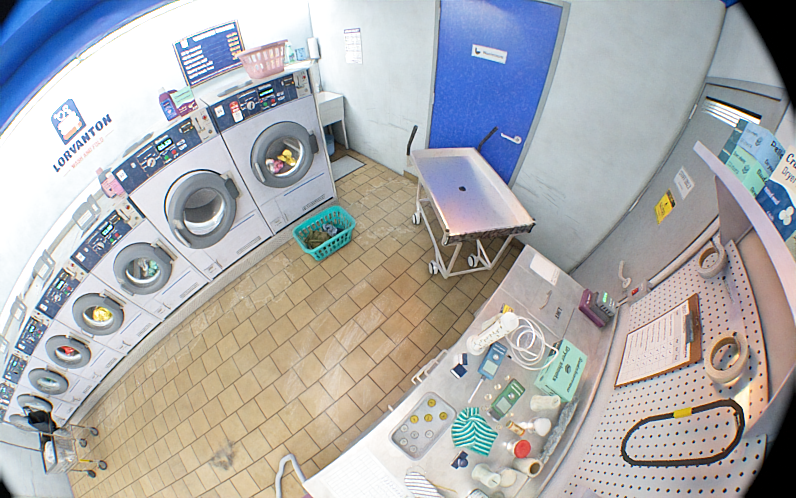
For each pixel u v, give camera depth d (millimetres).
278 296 1831
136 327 1269
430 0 1067
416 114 2007
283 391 1368
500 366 654
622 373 384
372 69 1978
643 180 782
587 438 358
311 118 1588
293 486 952
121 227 908
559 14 596
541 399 519
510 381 607
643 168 748
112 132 1149
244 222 1719
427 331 1617
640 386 288
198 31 1209
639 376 306
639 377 304
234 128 1214
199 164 1173
